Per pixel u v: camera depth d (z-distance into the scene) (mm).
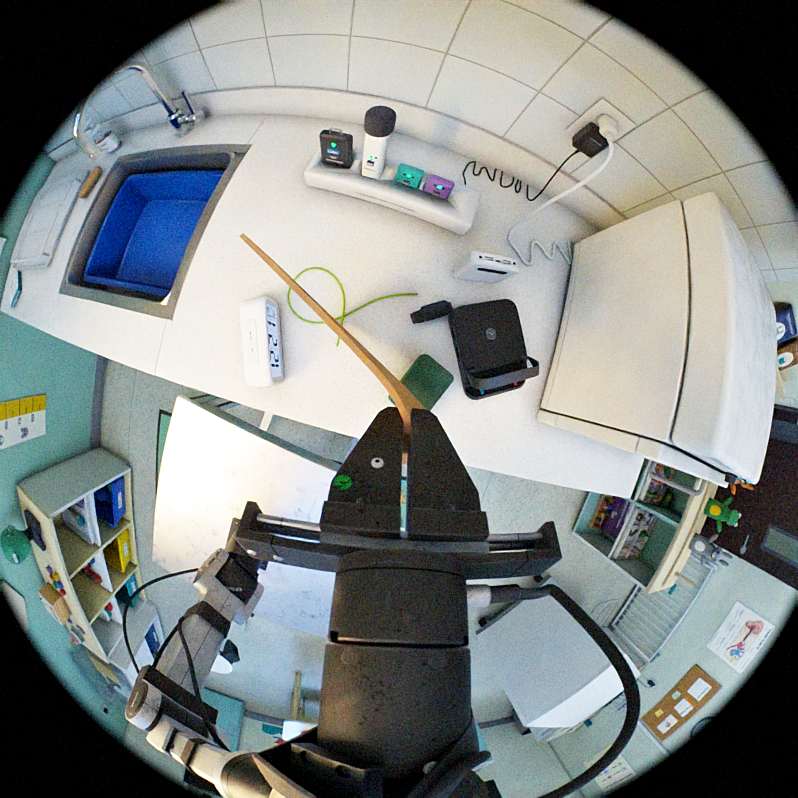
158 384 1238
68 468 830
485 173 484
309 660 1573
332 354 490
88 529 852
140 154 340
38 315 335
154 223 532
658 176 282
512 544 139
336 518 122
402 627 83
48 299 340
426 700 63
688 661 930
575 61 148
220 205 418
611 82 153
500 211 499
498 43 170
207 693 1402
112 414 1196
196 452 454
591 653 956
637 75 108
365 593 94
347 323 487
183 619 252
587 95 206
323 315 181
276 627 1501
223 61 198
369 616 87
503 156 436
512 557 119
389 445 164
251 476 475
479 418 542
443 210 436
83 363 945
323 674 79
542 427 565
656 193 325
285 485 486
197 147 377
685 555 930
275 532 135
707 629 963
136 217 500
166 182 442
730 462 201
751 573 815
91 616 639
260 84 297
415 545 123
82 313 381
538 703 881
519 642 1328
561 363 505
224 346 458
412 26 165
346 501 136
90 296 380
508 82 248
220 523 475
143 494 1279
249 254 444
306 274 466
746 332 183
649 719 794
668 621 1427
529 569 127
